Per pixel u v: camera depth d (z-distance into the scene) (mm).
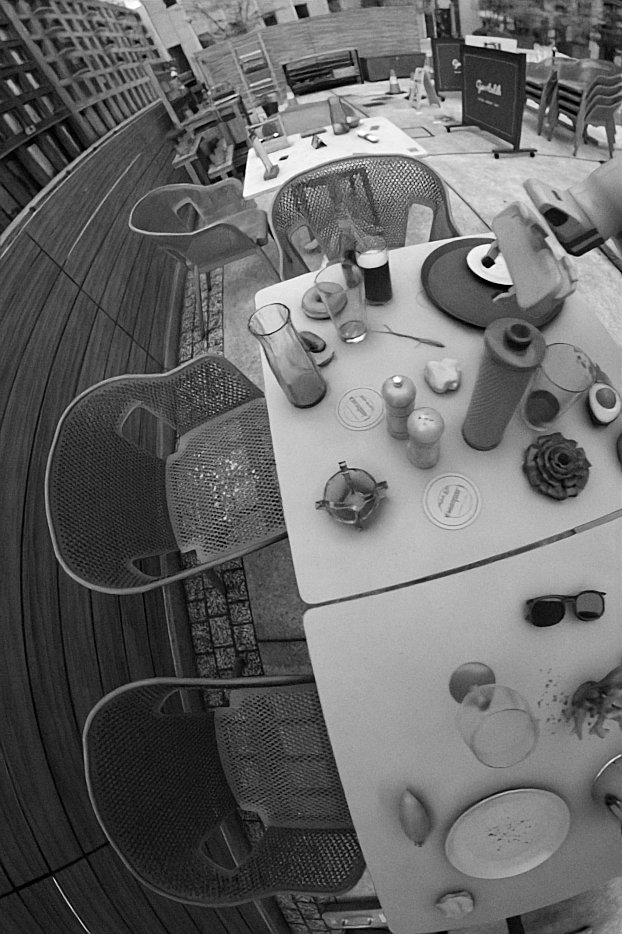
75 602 776
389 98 3217
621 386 528
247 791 648
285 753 679
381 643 476
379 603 497
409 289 685
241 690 748
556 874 260
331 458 587
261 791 646
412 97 2736
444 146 2261
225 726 720
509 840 314
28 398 754
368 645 479
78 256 999
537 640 433
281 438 618
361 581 512
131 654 917
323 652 486
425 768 397
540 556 472
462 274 670
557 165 1964
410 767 402
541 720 389
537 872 273
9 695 445
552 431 529
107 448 820
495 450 539
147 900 369
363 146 1032
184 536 914
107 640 843
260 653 1196
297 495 577
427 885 305
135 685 509
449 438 560
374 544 527
